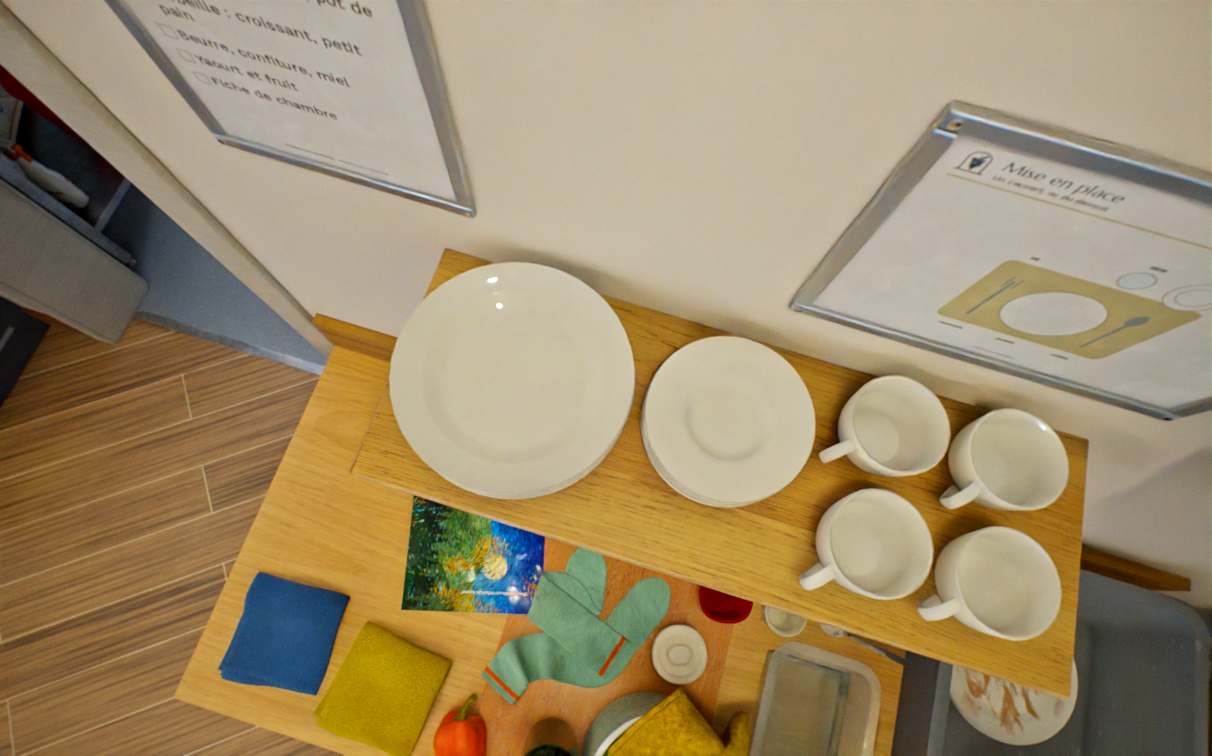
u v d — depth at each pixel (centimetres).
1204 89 26.8
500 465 52.3
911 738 89.3
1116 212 33.8
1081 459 60.3
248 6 38.7
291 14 38.2
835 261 44.7
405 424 52.6
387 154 49.7
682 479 53.2
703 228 47.3
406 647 93.5
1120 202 33.1
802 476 58.5
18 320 189.1
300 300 96.4
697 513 57.1
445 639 96.5
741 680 96.9
